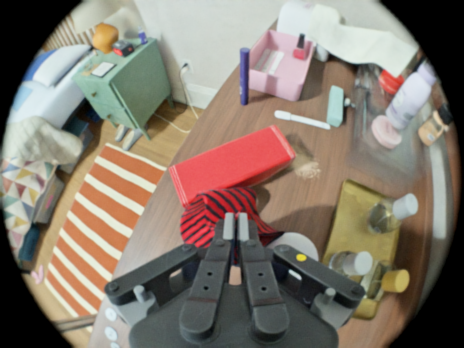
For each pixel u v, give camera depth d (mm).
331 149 317
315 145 321
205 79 1193
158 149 1324
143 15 821
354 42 273
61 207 1175
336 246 251
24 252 896
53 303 858
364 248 245
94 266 1003
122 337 204
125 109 1008
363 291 69
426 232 202
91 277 972
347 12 478
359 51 276
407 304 167
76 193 1218
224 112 354
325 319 66
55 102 898
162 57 1125
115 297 69
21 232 812
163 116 1442
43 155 910
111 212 1148
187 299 67
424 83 131
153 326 59
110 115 1119
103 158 1315
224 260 101
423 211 225
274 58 416
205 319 58
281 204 284
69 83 943
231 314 69
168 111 1459
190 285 108
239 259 126
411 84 148
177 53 1057
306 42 394
